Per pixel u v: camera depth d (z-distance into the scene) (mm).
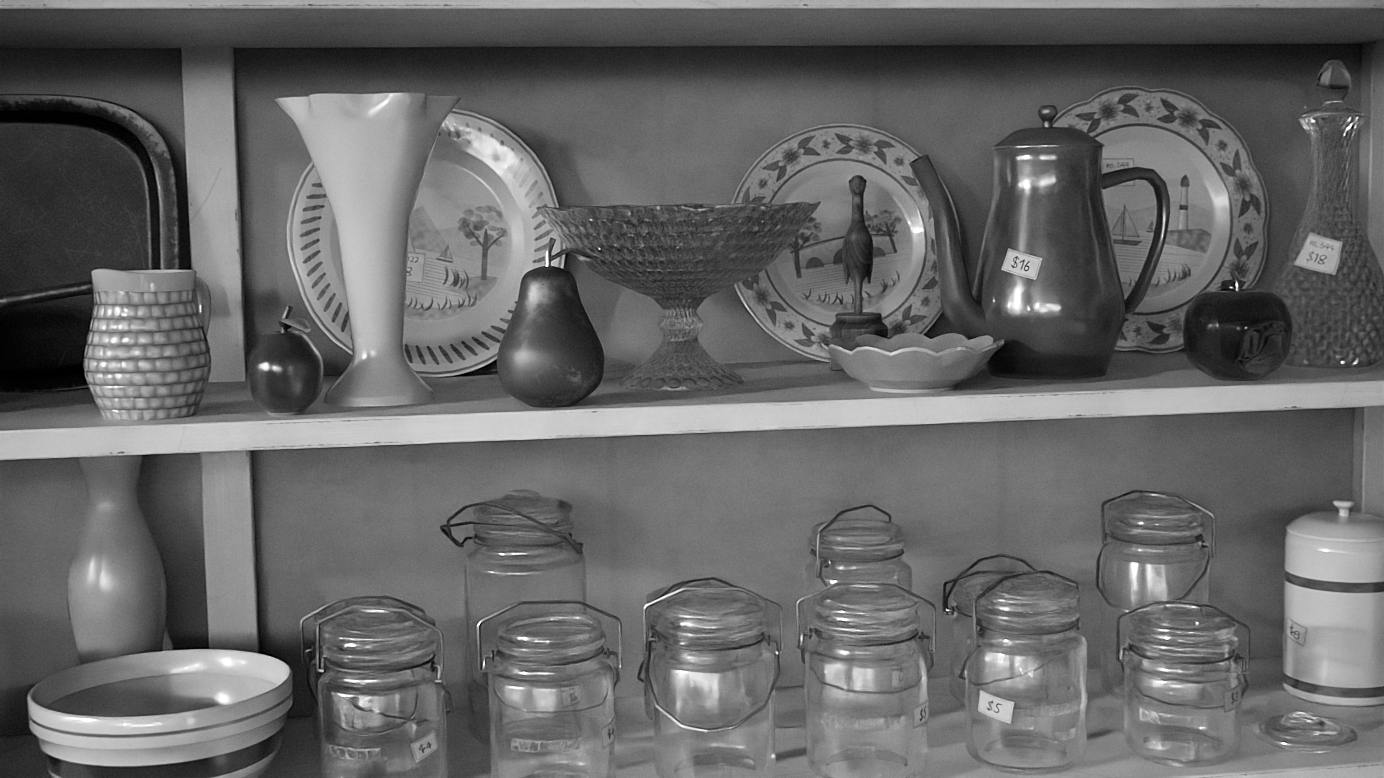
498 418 1162
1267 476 1569
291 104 1205
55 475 1401
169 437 1130
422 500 1450
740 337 1479
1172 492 1556
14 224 1360
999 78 1493
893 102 1480
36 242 1362
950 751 1332
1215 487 1562
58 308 1361
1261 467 1567
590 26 1266
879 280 1472
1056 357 1296
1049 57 1498
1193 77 1521
